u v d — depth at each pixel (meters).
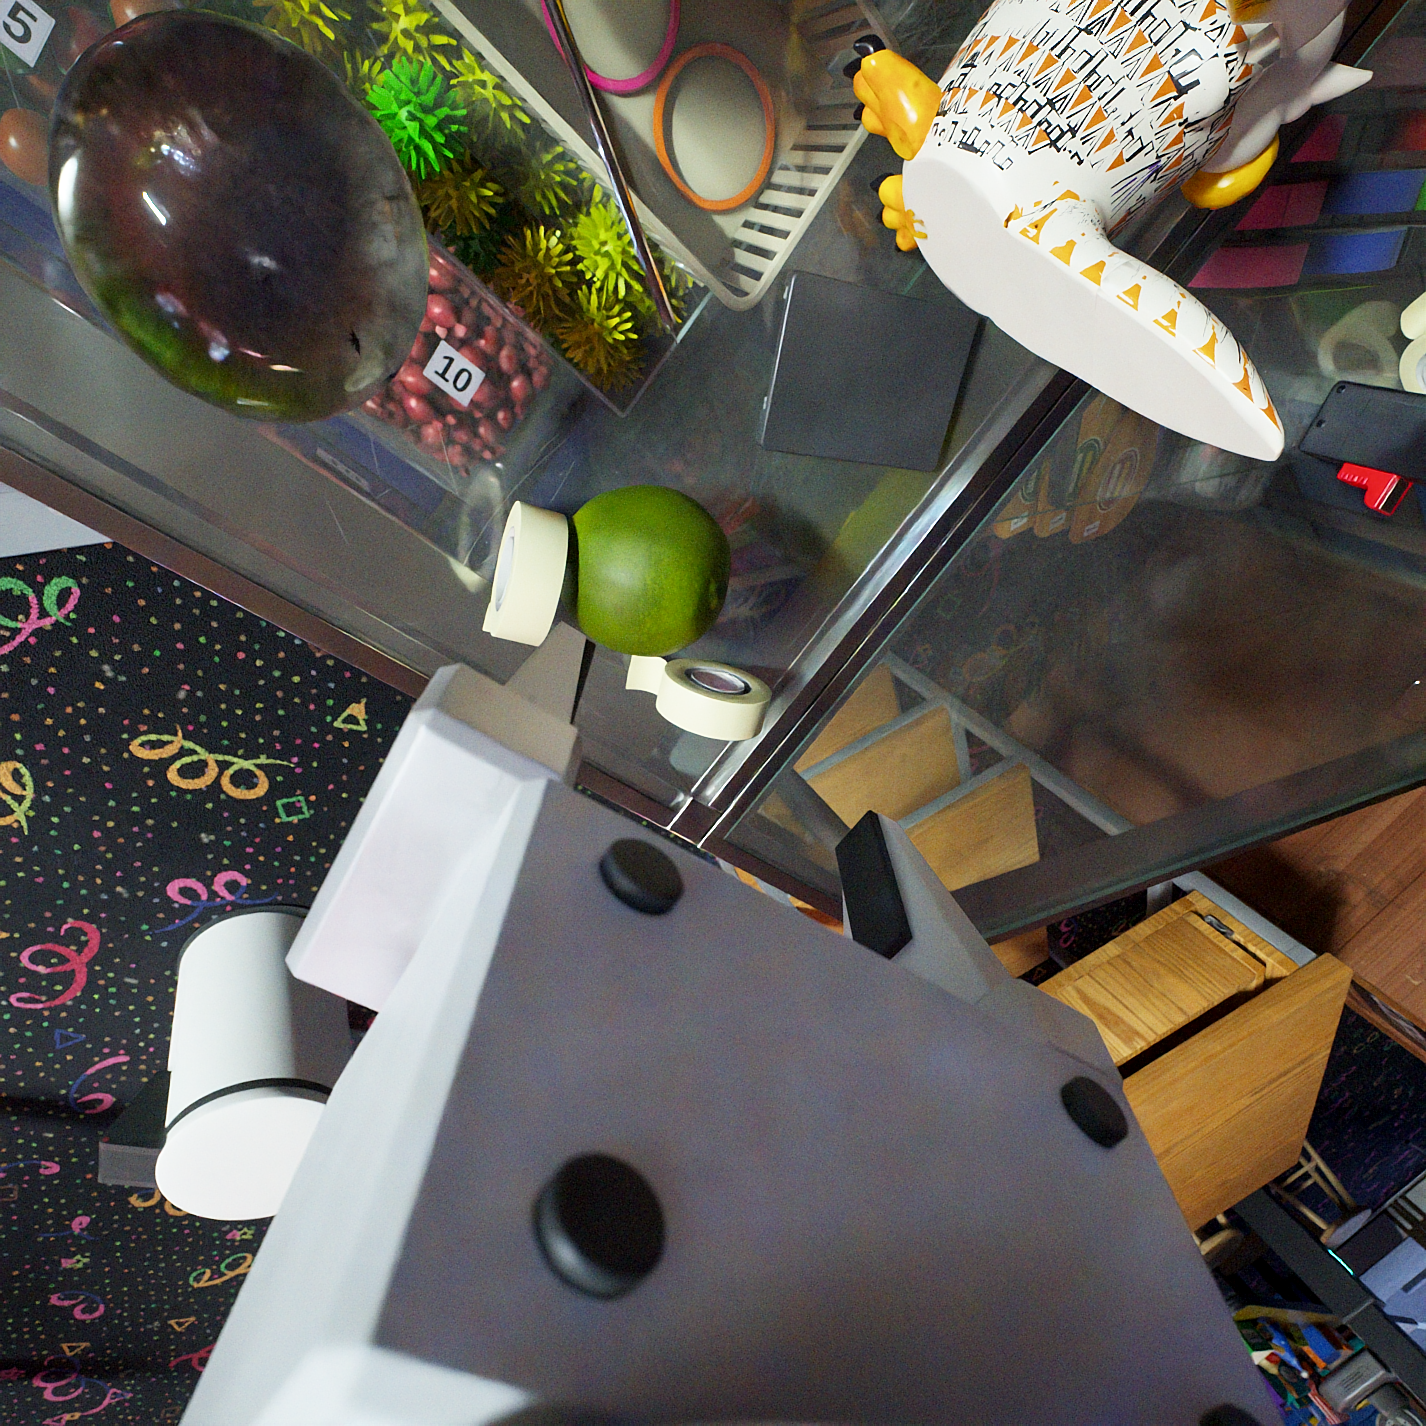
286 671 1.304
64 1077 1.534
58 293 0.984
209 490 0.335
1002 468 0.462
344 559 0.367
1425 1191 6.093
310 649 1.300
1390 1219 6.168
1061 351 0.329
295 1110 1.212
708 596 0.358
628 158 0.440
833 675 0.495
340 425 1.159
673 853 0.066
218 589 0.348
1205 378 0.277
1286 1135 1.217
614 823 0.065
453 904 0.065
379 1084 0.052
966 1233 0.054
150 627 1.202
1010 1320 0.051
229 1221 1.881
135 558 1.151
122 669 1.217
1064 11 0.283
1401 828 1.314
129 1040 1.544
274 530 0.351
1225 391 0.275
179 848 1.389
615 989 0.052
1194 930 1.076
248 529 0.348
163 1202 1.779
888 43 0.408
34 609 1.139
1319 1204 5.478
